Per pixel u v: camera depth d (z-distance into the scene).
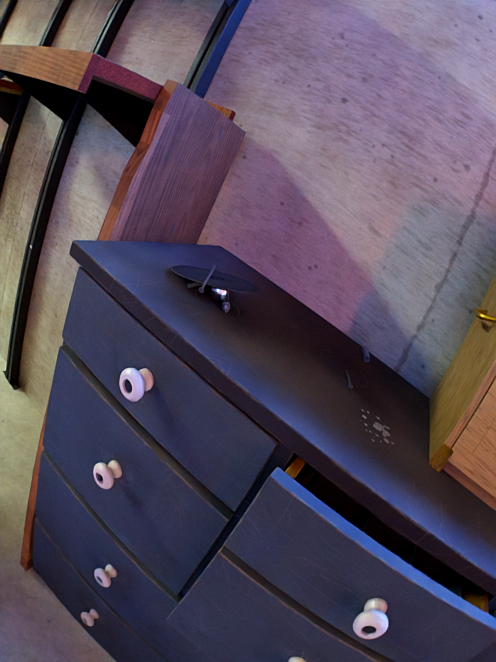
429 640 0.234
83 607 0.593
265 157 0.714
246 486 0.364
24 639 0.547
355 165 0.633
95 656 0.614
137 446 0.431
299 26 0.637
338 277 0.675
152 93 0.494
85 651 0.612
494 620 0.210
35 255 1.078
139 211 0.568
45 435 0.536
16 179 1.156
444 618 0.228
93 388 0.458
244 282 0.541
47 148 1.049
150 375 0.402
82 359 0.462
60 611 0.673
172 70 0.794
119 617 0.534
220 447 0.374
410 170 0.586
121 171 0.895
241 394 0.348
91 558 0.530
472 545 0.272
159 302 0.413
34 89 0.782
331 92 0.632
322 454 0.316
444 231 0.570
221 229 0.778
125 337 0.419
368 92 0.598
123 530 0.471
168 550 0.432
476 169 0.523
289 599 0.315
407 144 0.581
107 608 0.542
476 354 0.424
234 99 0.729
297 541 0.293
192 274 0.497
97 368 0.449
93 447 0.474
